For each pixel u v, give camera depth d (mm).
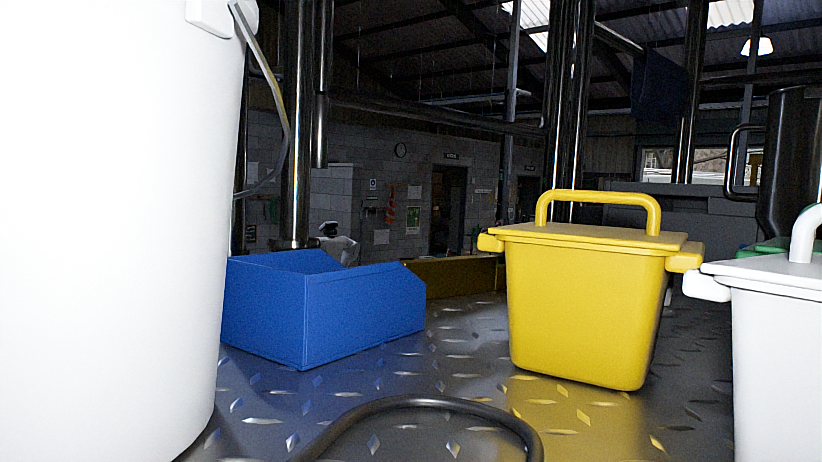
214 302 293
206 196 266
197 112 249
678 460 300
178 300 255
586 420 343
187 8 229
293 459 263
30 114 189
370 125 10160
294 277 406
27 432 205
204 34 246
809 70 1559
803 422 243
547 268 407
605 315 390
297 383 384
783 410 248
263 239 8746
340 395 366
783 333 245
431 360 448
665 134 12799
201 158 257
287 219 675
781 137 765
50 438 211
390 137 10569
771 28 9788
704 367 464
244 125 610
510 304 430
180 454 281
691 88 1706
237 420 322
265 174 8650
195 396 281
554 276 405
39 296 200
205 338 286
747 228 961
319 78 688
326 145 704
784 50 10518
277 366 417
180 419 270
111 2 203
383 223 10672
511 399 374
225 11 246
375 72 16340
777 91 771
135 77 215
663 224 1063
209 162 265
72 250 206
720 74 11845
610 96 14105
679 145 1724
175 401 263
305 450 272
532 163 14477
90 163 206
